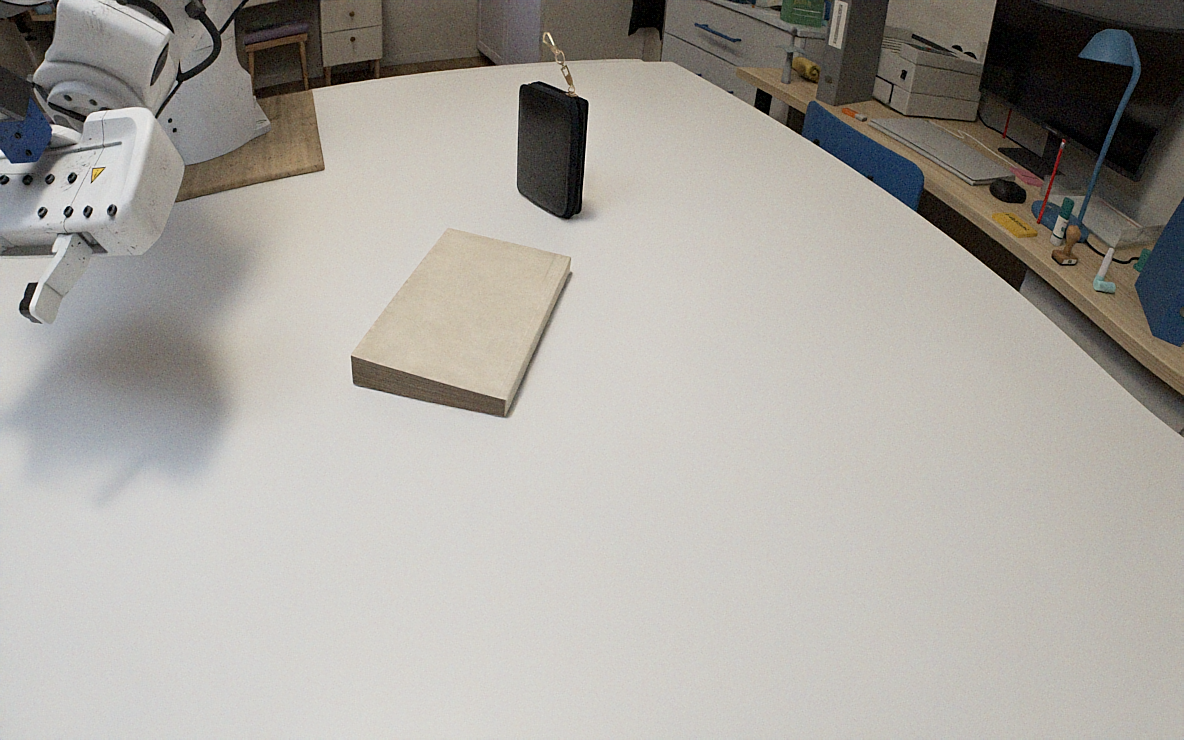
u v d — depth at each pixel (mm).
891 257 633
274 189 664
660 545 357
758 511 379
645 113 898
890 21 1918
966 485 398
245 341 465
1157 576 328
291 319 490
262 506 352
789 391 464
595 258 584
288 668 276
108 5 270
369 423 413
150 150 287
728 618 322
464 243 545
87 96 304
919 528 370
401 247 580
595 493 384
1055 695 269
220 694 256
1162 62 1055
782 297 557
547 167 614
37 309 264
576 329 503
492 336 461
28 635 257
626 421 431
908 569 346
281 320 488
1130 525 363
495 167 722
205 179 666
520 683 288
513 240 599
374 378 430
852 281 588
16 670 244
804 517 376
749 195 711
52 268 270
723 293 555
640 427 428
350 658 287
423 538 349
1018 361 512
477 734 264
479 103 893
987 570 342
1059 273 961
